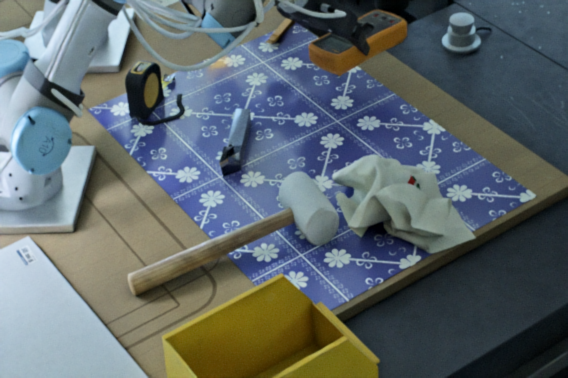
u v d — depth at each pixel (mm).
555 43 2313
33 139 1798
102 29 1812
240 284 1816
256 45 2353
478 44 2318
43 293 1815
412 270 1814
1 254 1893
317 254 1856
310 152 2065
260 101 2199
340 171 1940
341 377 1553
